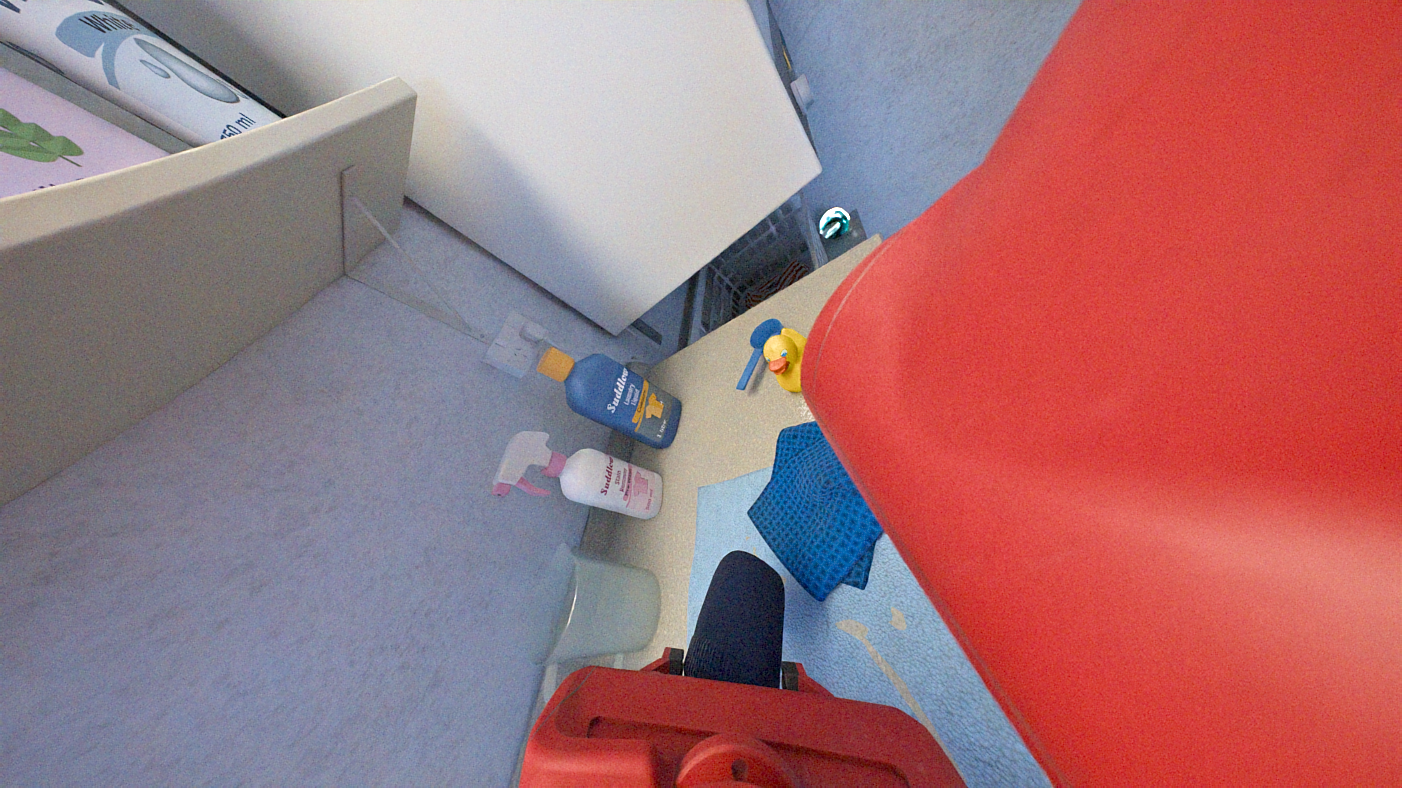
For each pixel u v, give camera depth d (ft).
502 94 1.306
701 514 1.492
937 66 2.558
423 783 1.205
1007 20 2.378
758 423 1.509
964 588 0.188
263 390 1.212
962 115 2.778
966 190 0.211
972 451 0.179
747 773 0.404
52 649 0.902
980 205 0.178
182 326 0.941
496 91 1.301
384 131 1.163
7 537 0.909
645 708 0.523
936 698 0.738
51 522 0.939
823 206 3.464
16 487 0.901
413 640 1.275
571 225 1.744
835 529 0.980
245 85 1.420
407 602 1.292
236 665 1.029
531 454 1.364
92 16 0.922
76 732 0.897
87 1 0.928
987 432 0.170
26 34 0.901
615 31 1.129
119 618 0.951
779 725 0.504
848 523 0.956
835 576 0.939
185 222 0.781
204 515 1.062
